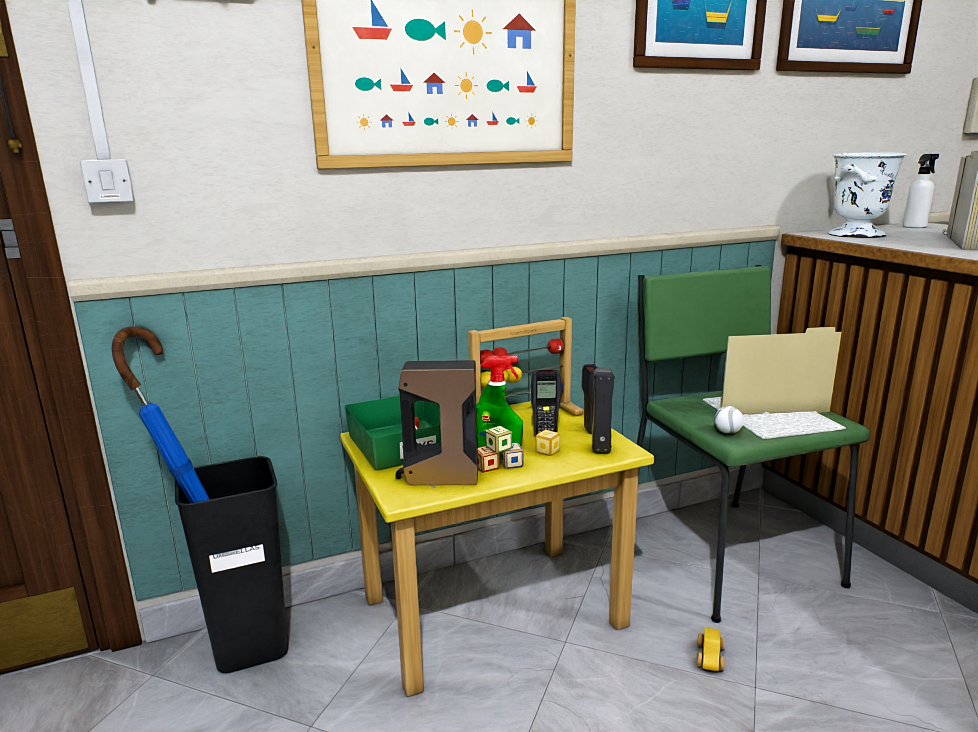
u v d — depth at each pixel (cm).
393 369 186.1
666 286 199.8
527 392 189.4
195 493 160.2
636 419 223.6
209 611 162.4
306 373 177.2
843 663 169.4
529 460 164.6
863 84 221.1
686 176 205.3
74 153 145.2
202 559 157.1
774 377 189.2
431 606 192.8
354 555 198.6
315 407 180.7
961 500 183.1
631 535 174.0
